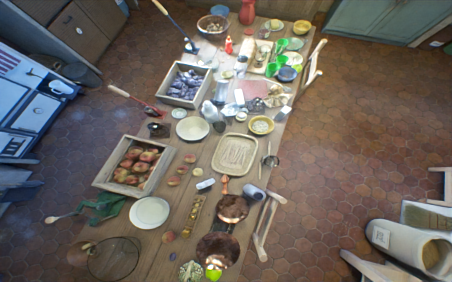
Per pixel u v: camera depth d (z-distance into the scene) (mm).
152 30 2215
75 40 1700
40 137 1774
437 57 2120
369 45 2169
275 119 1038
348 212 1583
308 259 1469
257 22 1270
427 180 1674
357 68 2066
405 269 1340
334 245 1502
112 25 2002
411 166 1715
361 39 2194
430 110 1904
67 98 1674
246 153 960
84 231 850
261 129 986
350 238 1520
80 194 1612
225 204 780
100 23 1865
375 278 1120
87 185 1636
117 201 881
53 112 1678
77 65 1736
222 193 877
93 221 720
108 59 2080
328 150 1757
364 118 1867
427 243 1205
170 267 807
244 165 945
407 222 1480
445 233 1239
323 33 2222
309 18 2125
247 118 1038
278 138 1002
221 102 1013
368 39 2172
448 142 1793
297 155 1739
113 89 746
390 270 1281
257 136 1005
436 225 1262
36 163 1674
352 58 2109
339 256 1478
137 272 801
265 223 826
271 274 1434
